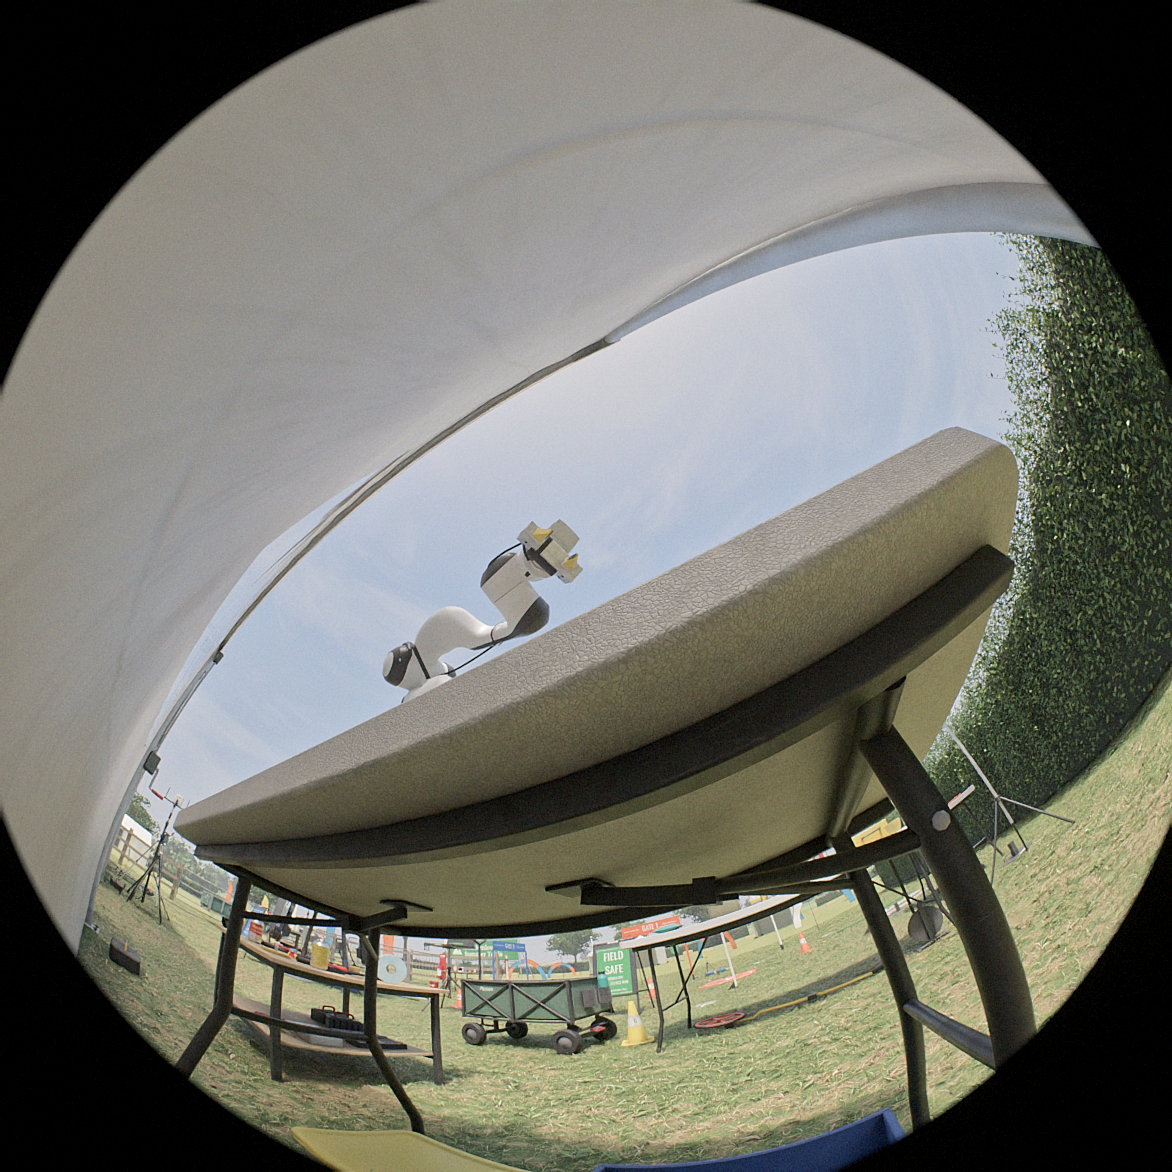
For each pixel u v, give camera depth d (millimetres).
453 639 867
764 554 141
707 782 155
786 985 1526
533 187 58
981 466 105
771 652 147
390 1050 509
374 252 54
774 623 138
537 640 174
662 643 137
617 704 152
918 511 116
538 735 158
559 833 168
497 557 807
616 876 321
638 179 69
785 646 147
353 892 353
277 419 106
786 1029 699
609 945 2828
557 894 350
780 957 3229
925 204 63
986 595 118
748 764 151
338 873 293
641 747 173
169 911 1530
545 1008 1294
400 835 190
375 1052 243
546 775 178
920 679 195
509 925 498
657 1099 388
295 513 383
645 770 159
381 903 366
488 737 155
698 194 90
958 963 369
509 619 787
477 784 178
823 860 174
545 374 1255
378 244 52
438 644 883
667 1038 1092
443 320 140
